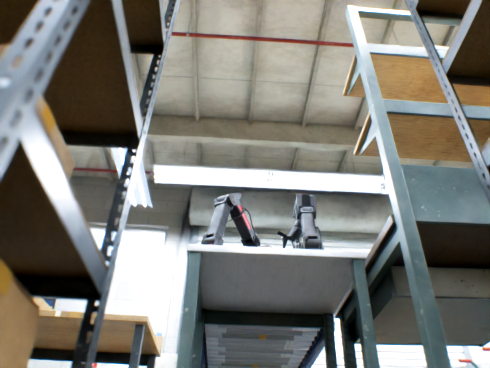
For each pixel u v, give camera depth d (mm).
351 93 2027
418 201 1334
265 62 4326
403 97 2037
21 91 465
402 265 1516
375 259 1475
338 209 5243
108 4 837
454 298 1412
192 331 1297
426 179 1393
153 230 5459
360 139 1723
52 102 1043
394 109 1609
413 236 1214
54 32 539
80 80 988
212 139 4746
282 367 2543
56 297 834
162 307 4757
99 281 799
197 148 5234
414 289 1128
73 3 593
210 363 2525
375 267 1470
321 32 3971
